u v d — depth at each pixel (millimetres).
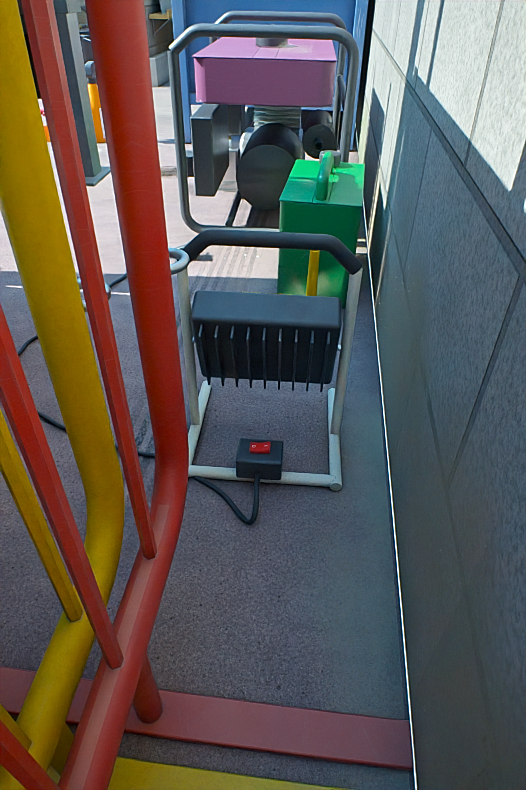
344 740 460
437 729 395
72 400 357
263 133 1342
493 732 291
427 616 456
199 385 865
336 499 684
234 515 661
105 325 292
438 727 393
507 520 304
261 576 595
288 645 534
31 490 305
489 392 353
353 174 1069
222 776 437
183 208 1275
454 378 441
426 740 421
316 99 1137
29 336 971
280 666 517
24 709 345
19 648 525
